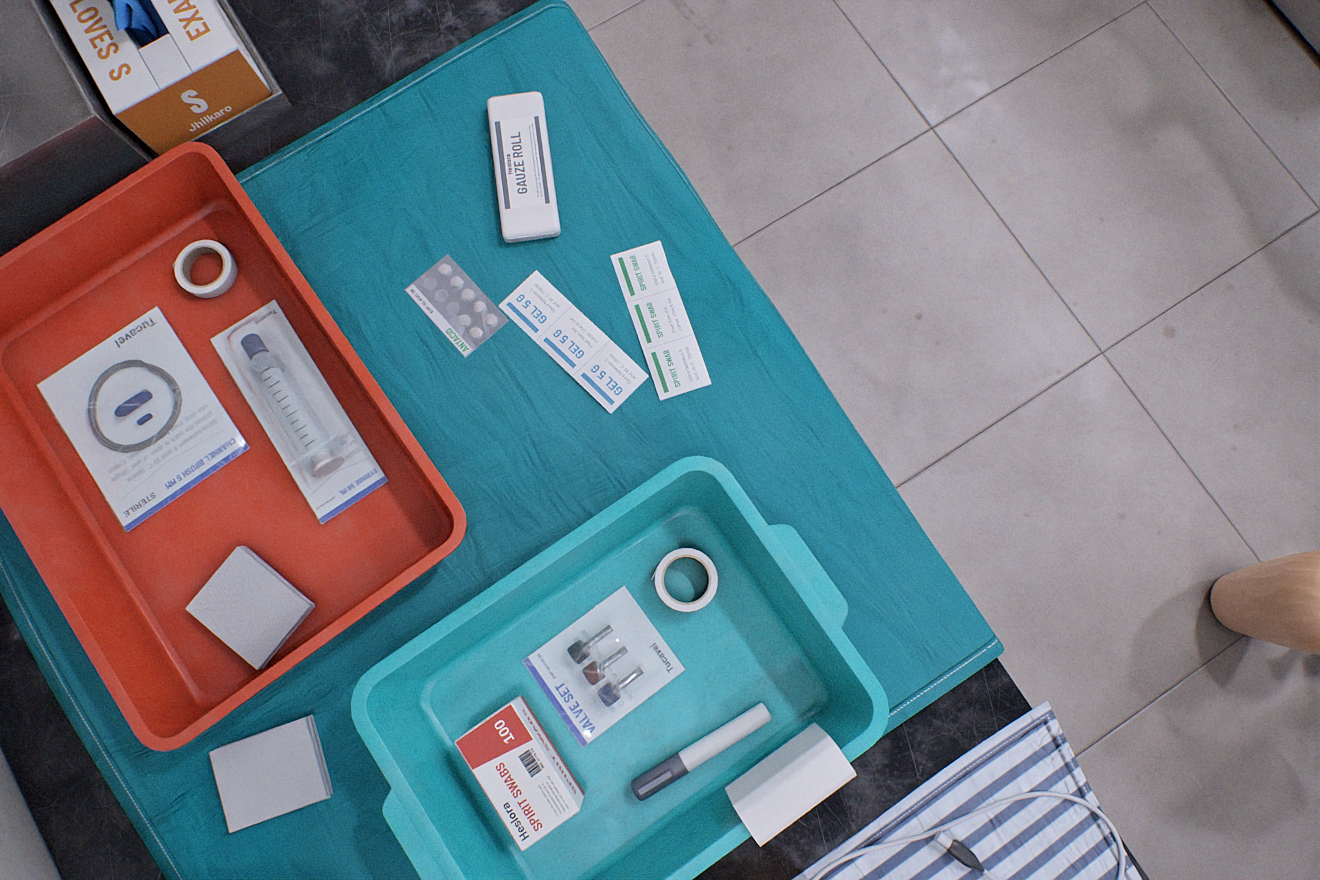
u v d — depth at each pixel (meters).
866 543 0.709
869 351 1.618
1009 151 1.698
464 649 0.680
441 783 0.633
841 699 0.656
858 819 0.671
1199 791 1.473
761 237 1.659
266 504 0.709
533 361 0.737
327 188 0.766
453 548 0.643
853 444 0.724
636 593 0.697
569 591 0.697
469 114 0.781
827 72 1.728
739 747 0.675
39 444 0.713
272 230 0.758
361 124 0.779
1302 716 1.498
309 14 0.801
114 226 0.716
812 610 0.616
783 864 0.664
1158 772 1.479
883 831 0.668
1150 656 1.516
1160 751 1.485
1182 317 1.635
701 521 0.709
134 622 0.676
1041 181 1.686
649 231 0.760
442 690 0.682
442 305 0.746
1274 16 1.761
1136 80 1.730
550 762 0.627
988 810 0.668
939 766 0.678
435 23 0.800
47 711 0.681
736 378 0.735
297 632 0.689
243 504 0.709
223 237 0.753
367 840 0.663
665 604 0.696
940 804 0.672
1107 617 1.528
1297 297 1.645
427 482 0.703
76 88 0.686
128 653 0.649
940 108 1.715
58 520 0.676
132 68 0.698
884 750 0.680
